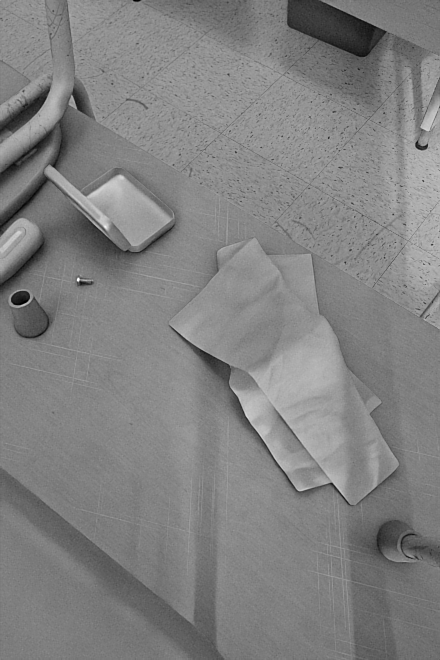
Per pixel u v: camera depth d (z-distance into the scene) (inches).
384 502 18.44
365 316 21.49
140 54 71.08
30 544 2.22
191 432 19.53
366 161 62.99
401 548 16.52
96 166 24.90
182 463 19.06
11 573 2.16
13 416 19.84
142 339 21.13
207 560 17.70
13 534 2.24
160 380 20.40
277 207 60.23
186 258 22.72
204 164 62.97
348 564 17.62
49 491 18.68
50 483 18.80
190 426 19.63
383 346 20.93
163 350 20.92
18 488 2.46
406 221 59.29
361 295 21.90
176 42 72.03
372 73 69.24
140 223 23.48
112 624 2.09
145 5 75.35
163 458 19.14
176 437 19.46
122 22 73.84
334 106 66.80
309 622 16.92
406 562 17.63
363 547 17.84
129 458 19.15
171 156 63.53
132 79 69.09
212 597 17.24
